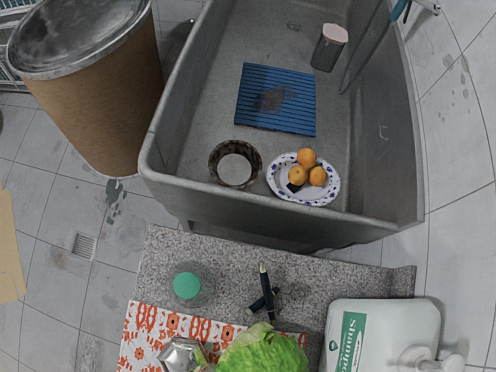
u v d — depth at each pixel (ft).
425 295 1.548
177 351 1.469
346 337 1.405
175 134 2.797
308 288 1.847
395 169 2.289
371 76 3.114
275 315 1.770
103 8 2.547
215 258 1.859
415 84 2.171
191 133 3.355
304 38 4.113
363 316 1.297
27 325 3.846
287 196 3.052
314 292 1.841
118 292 4.347
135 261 4.557
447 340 1.178
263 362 1.281
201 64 3.168
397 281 1.826
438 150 1.760
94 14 2.507
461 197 1.432
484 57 1.233
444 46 1.700
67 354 3.814
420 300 1.236
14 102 5.298
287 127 3.464
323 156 3.437
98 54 2.338
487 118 1.241
